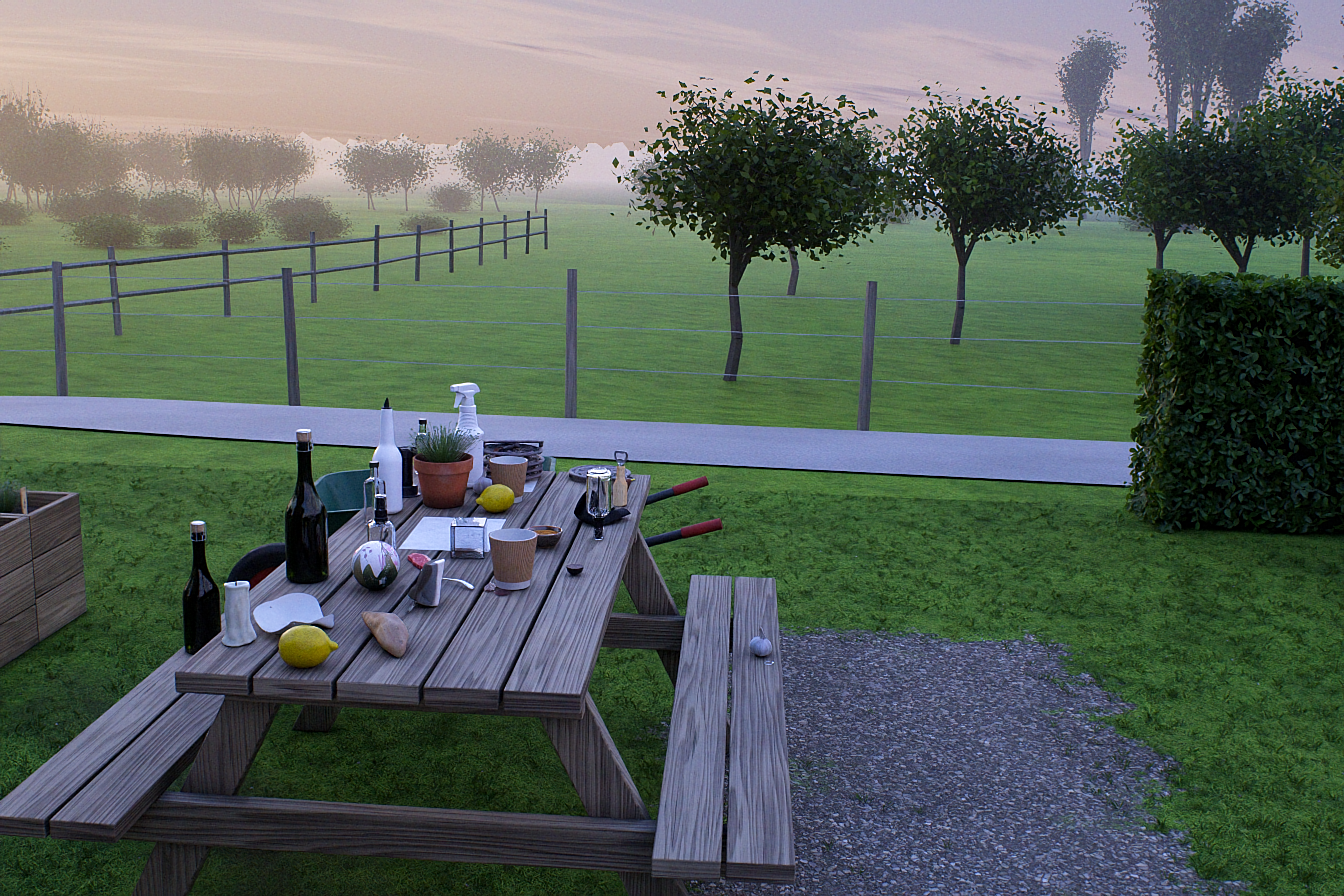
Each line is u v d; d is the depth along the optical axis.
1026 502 6.882
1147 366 6.620
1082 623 5.022
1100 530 6.403
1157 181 19.339
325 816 2.517
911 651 4.672
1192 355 6.231
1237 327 6.238
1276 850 3.303
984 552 5.961
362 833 2.521
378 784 3.534
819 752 3.823
